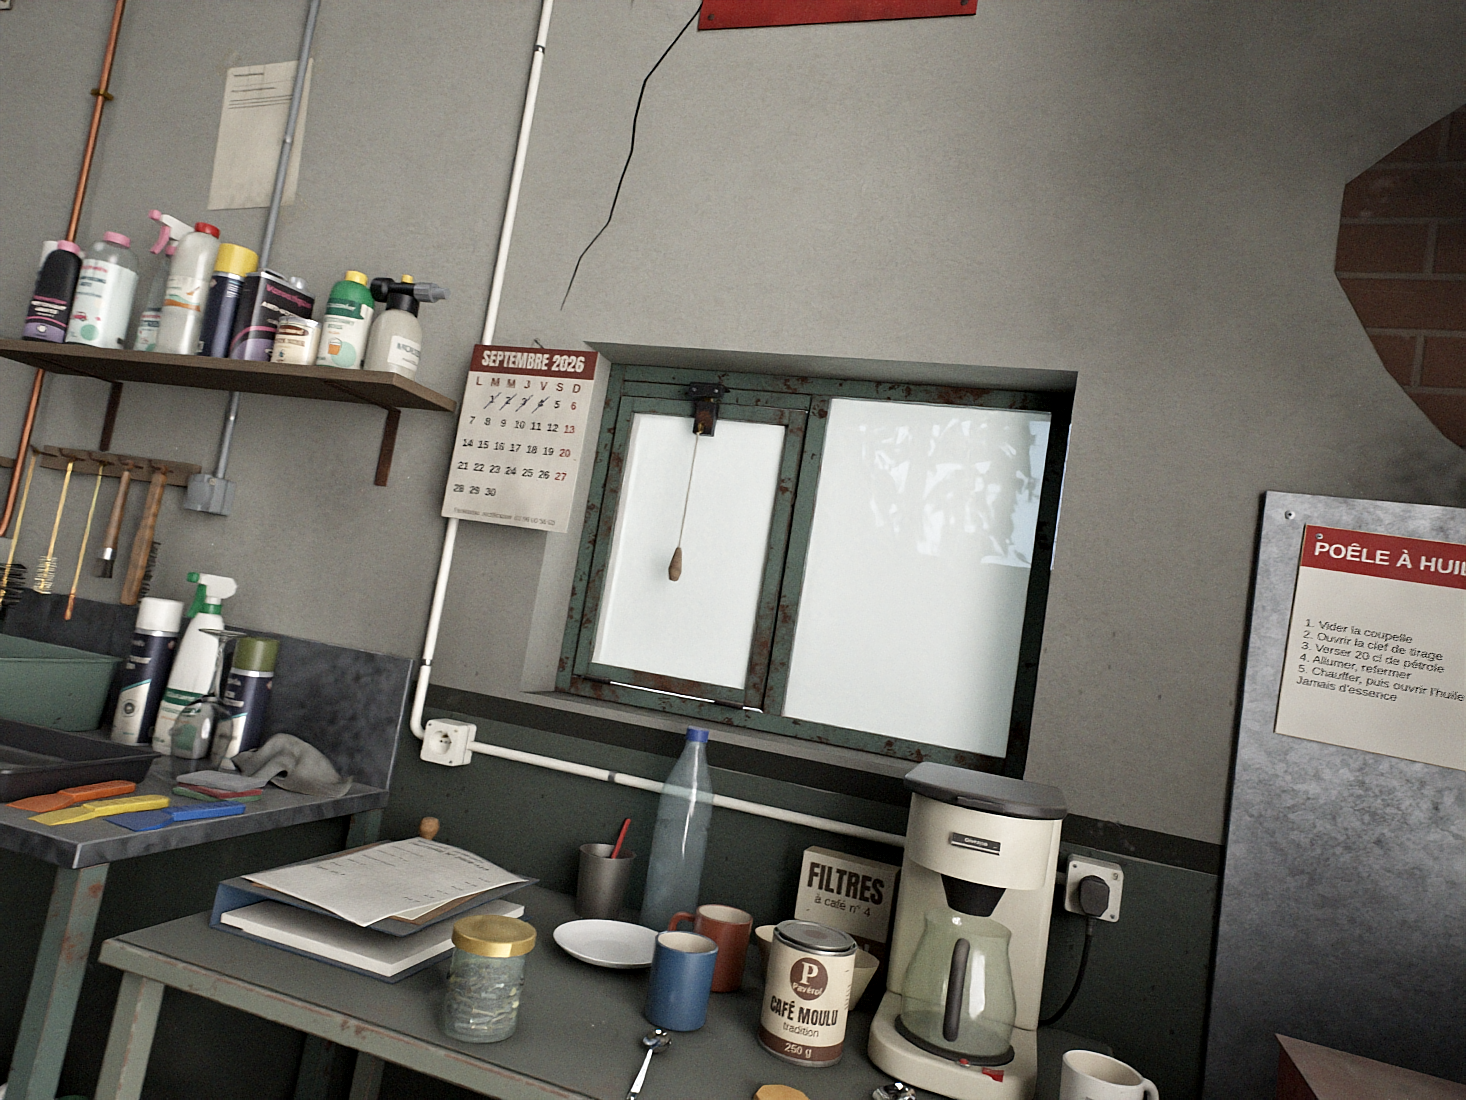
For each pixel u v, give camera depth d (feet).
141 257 6.475
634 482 5.597
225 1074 5.430
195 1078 5.485
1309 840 3.967
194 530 6.031
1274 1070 3.902
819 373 5.250
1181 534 4.298
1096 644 4.344
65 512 6.376
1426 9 4.290
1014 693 4.784
